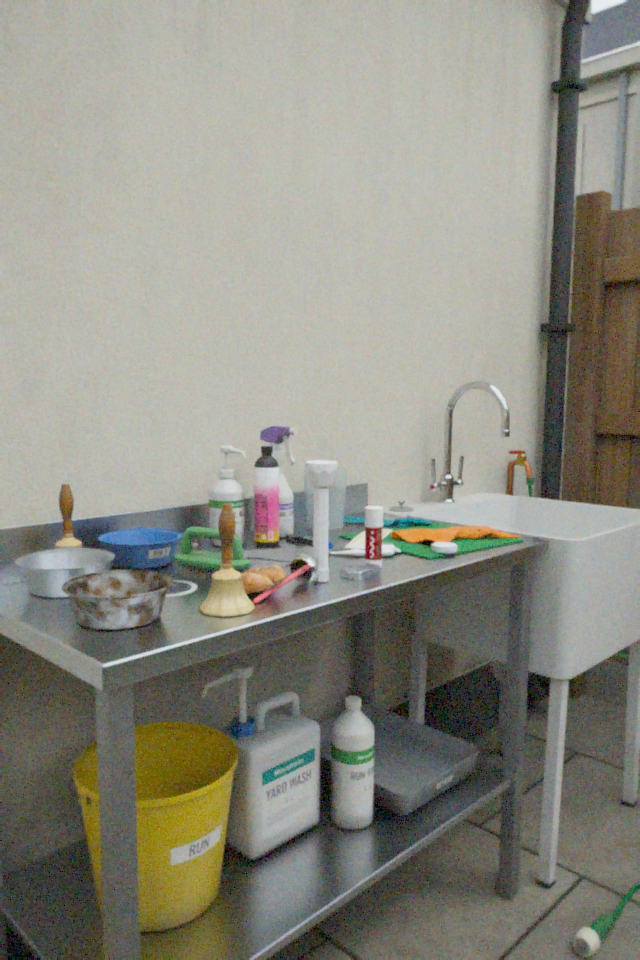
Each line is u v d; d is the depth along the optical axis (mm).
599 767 2364
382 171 1960
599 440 2822
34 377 1347
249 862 1399
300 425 1833
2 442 1317
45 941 1194
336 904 1297
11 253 1297
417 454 2183
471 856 1905
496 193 2350
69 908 1271
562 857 1903
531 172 2486
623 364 2731
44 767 1432
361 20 1853
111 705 923
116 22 1396
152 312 1508
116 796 941
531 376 2611
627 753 2123
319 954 1569
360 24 1852
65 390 1391
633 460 2731
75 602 1006
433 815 1558
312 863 1397
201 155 1556
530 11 2391
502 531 1771
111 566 1374
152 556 1347
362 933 1631
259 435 1742
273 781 1406
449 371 2258
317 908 1275
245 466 1720
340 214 1864
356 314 1940
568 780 2283
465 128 2202
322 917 1273
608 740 2548
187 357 1578
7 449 1324
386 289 2016
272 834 1417
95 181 1395
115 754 934
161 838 1175
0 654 1350
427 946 1594
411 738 1868
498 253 2390
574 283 2746
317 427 1876
